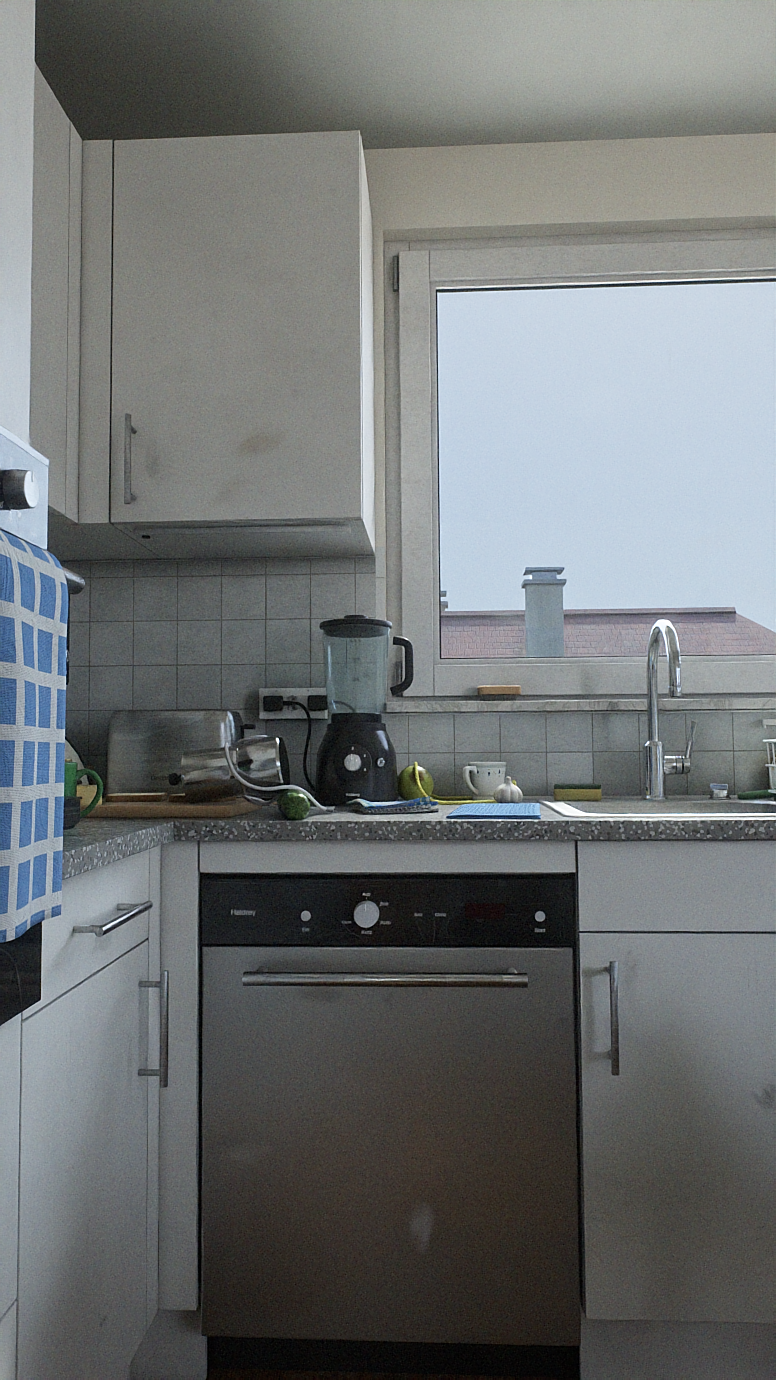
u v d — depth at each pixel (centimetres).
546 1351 156.3
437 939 151.4
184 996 152.6
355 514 178.9
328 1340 158.3
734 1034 147.7
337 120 209.9
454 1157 149.7
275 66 193.1
